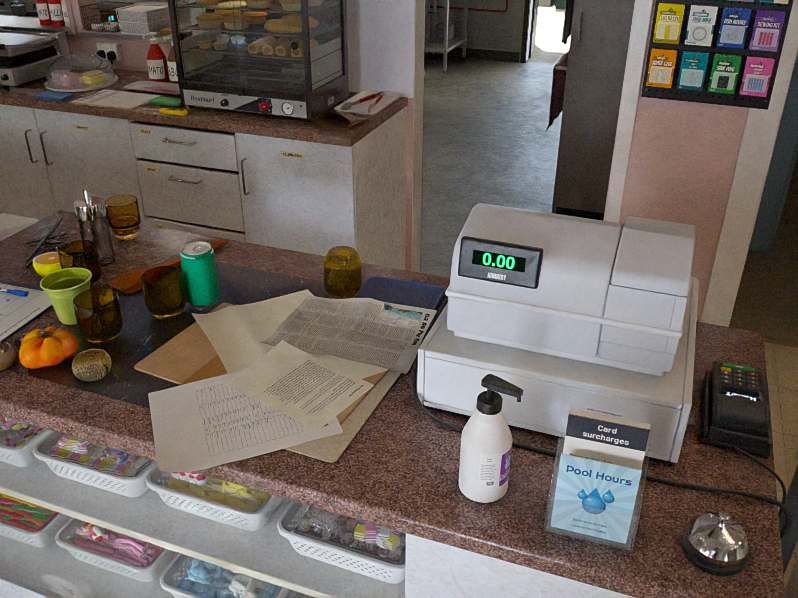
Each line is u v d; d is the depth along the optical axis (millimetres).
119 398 1255
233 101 2926
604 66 3837
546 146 5476
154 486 1376
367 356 1356
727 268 3045
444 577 1089
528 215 1191
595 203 4188
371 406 1238
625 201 3081
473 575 1066
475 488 1042
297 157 2849
